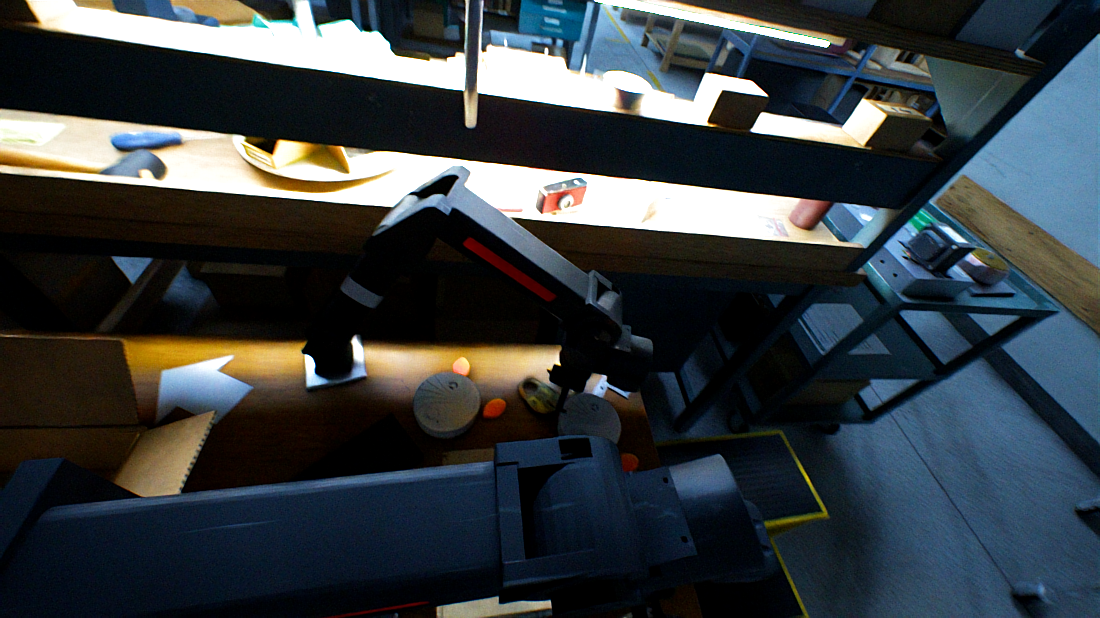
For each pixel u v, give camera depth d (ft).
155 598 0.497
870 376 4.087
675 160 2.203
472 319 4.259
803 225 3.260
